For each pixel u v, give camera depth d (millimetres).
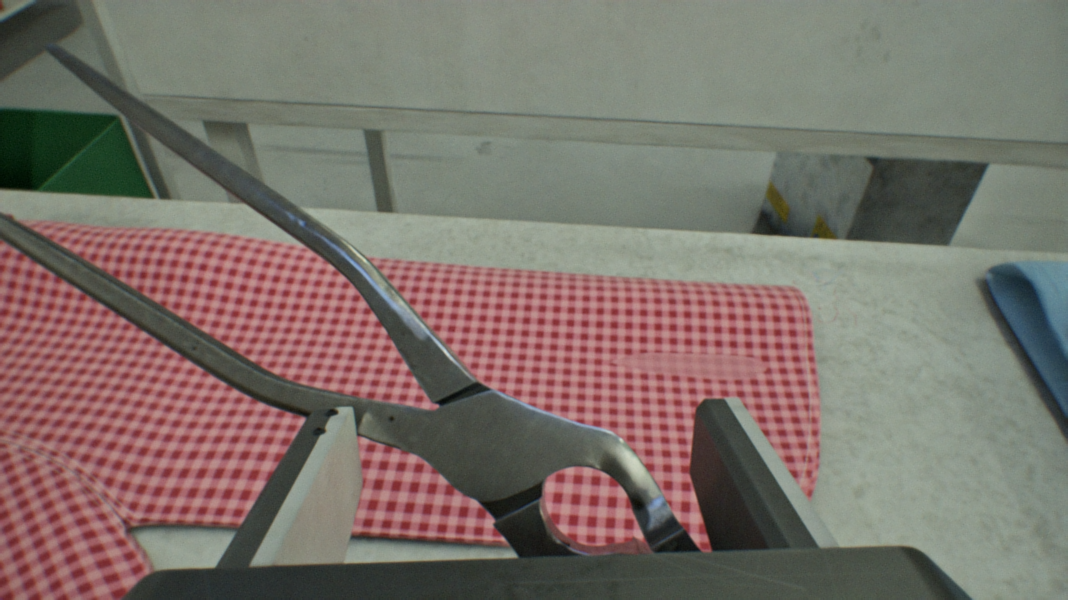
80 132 1342
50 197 722
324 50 793
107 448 486
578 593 78
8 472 470
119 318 574
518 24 757
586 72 786
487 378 538
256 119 858
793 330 567
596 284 602
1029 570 440
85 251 592
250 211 710
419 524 449
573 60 778
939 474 491
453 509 456
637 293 589
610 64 778
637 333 568
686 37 752
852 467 494
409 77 806
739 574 81
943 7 712
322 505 122
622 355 557
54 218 696
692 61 769
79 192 1212
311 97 833
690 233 695
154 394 521
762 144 828
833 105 789
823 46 747
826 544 101
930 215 1803
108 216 700
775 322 570
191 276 584
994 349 583
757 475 118
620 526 450
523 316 577
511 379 538
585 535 445
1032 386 553
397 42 780
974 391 549
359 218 704
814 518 107
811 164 1944
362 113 842
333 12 763
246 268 593
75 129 1339
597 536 445
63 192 1175
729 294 589
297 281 595
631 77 786
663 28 747
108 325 570
